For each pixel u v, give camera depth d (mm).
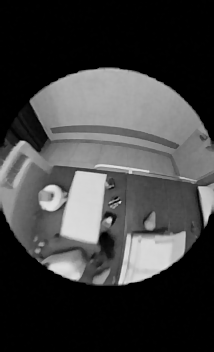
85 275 202
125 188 465
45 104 689
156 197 442
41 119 939
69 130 1250
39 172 438
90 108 873
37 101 588
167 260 171
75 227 340
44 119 956
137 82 452
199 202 399
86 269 226
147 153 1518
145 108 760
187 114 560
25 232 259
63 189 439
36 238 269
